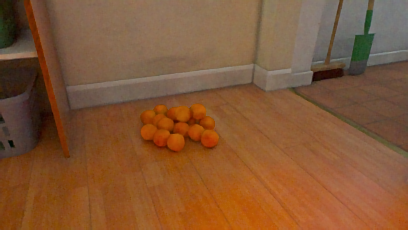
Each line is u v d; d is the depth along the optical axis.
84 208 0.927
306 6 1.637
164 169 1.107
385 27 2.170
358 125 1.421
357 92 1.799
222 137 1.316
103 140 1.288
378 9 2.061
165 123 1.259
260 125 1.418
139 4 1.452
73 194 0.983
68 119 1.377
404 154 1.199
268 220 0.887
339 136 1.330
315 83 1.938
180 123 1.279
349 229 0.858
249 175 1.078
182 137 1.189
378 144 1.271
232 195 0.983
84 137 1.309
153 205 0.940
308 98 1.705
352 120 1.473
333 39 1.874
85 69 1.500
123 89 1.609
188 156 1.183
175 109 1.330
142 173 1.084
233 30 1.712
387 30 2.192
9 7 1.094
